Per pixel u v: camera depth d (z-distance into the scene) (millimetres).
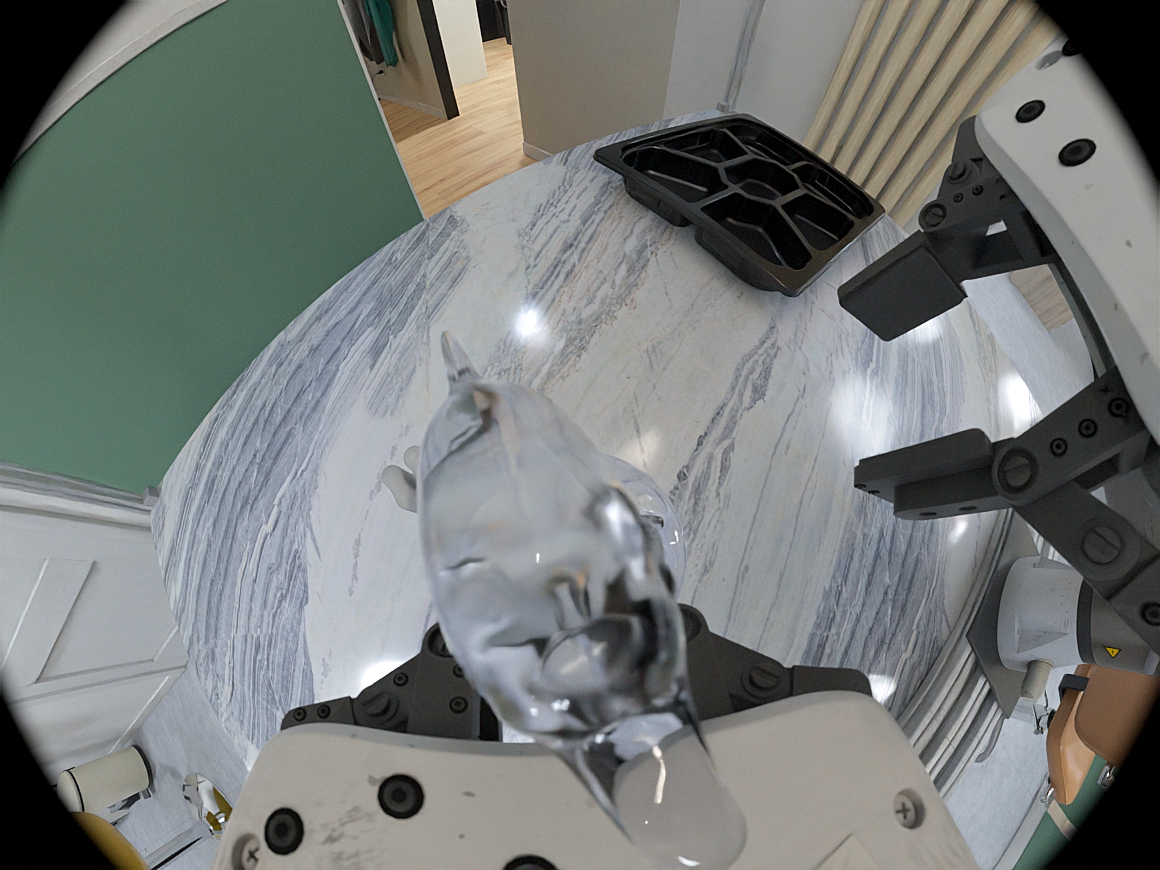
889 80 268
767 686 53
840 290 94
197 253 259
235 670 200
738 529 246
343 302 312
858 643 214
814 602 227
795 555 239
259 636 214
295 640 217
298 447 267
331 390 282
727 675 59
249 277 357
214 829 435
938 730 162
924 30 162
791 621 224
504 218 339
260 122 207
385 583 235
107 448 258
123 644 414
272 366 293
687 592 234
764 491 254
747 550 242
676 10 456
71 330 145
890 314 87
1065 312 1039
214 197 230
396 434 269
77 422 194
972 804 465
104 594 328
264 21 116
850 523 244
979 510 50
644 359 286
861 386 280
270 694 197
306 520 248
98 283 154
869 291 84
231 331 387
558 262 317
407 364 287
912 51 202
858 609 223
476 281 312
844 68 312
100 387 214
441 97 1459
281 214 331
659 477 258
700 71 588
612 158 304
